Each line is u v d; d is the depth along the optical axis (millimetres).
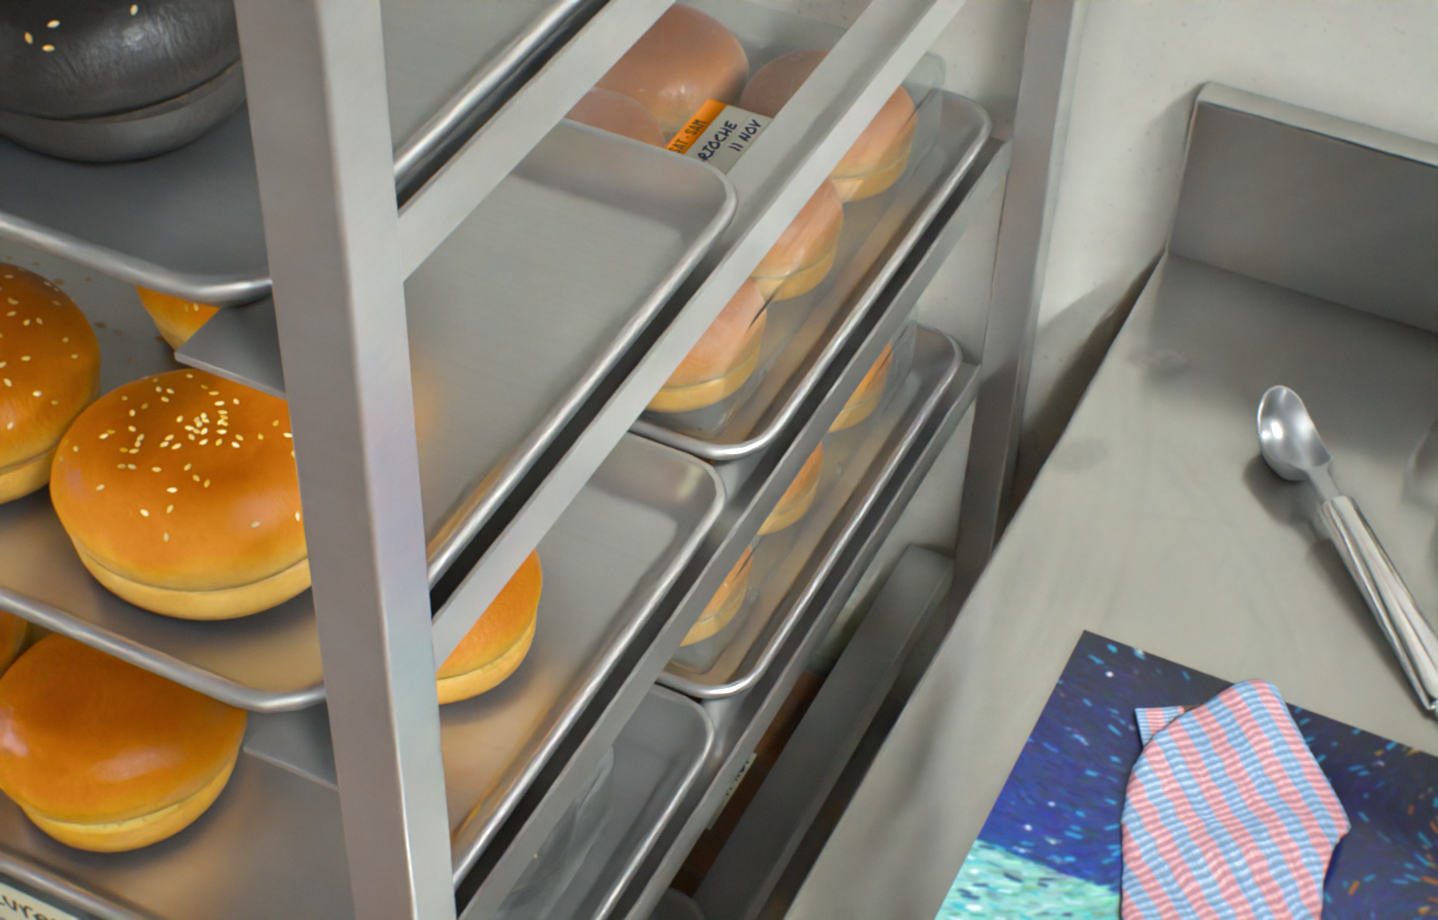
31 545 799
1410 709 1026
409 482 642
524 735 958
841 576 1264
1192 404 1173
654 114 1232
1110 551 1093
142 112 669
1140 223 1293
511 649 965
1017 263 1307
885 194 1245
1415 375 1196
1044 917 933
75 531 757
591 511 1057
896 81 1023
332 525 639
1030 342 1357
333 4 524
